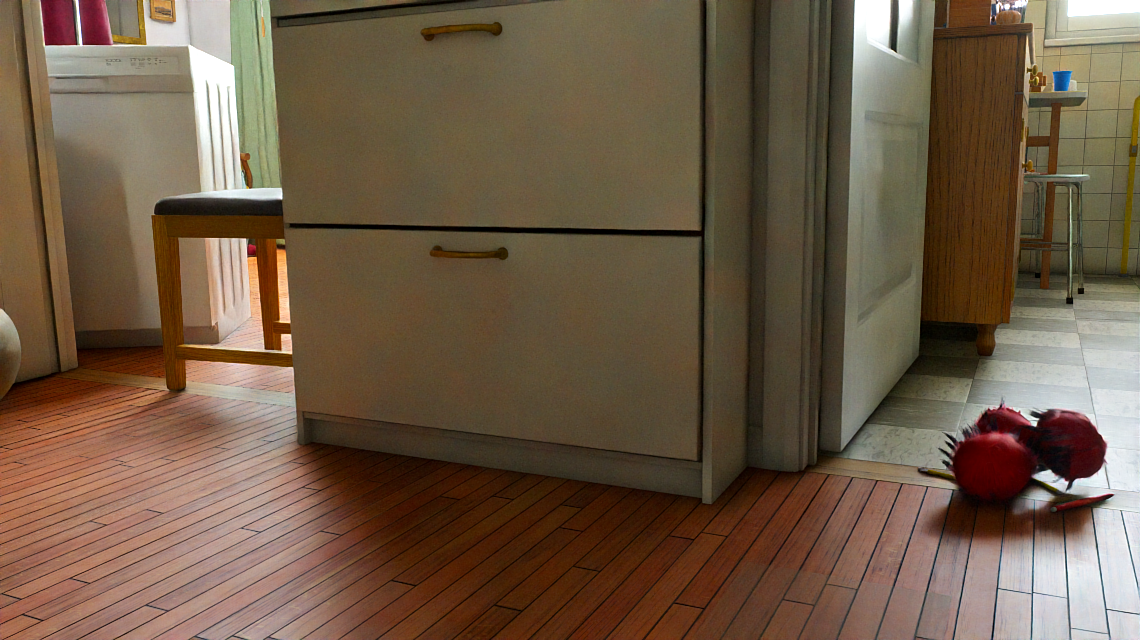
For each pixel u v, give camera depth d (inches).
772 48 61.46
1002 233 98.45
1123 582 47.89
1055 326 118.09
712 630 43.82
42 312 97.28
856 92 65.51
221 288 118.46
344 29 64.98
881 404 82.75
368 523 57.48
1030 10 164.84
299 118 67.87
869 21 71.23
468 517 58.19
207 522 58.02
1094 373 92.89
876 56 70.88
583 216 59.47
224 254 120.33
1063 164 166.43
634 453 61.67
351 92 65.56
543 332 62.03
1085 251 167.11
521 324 62.65
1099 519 56.16
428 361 66.38
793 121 61.65
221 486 64.48
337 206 67.65
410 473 66.58
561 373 61.94
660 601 46.78
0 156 92.22
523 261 61.83
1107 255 165.73
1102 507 58.00
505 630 44.14
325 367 70.51
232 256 124.95
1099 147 163.64
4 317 78.71
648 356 59.08
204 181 111.40
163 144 108.22
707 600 46.80
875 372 79.06
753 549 52.78
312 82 66.87
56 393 91.65
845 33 64.02
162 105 107.52
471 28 58.93
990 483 57.83
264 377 97.12
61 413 84.26
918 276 97.08
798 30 60.65
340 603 47.10
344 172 66.91
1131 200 160.48
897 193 83.68
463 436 67.17
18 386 94.80
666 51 55.48
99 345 113.88
